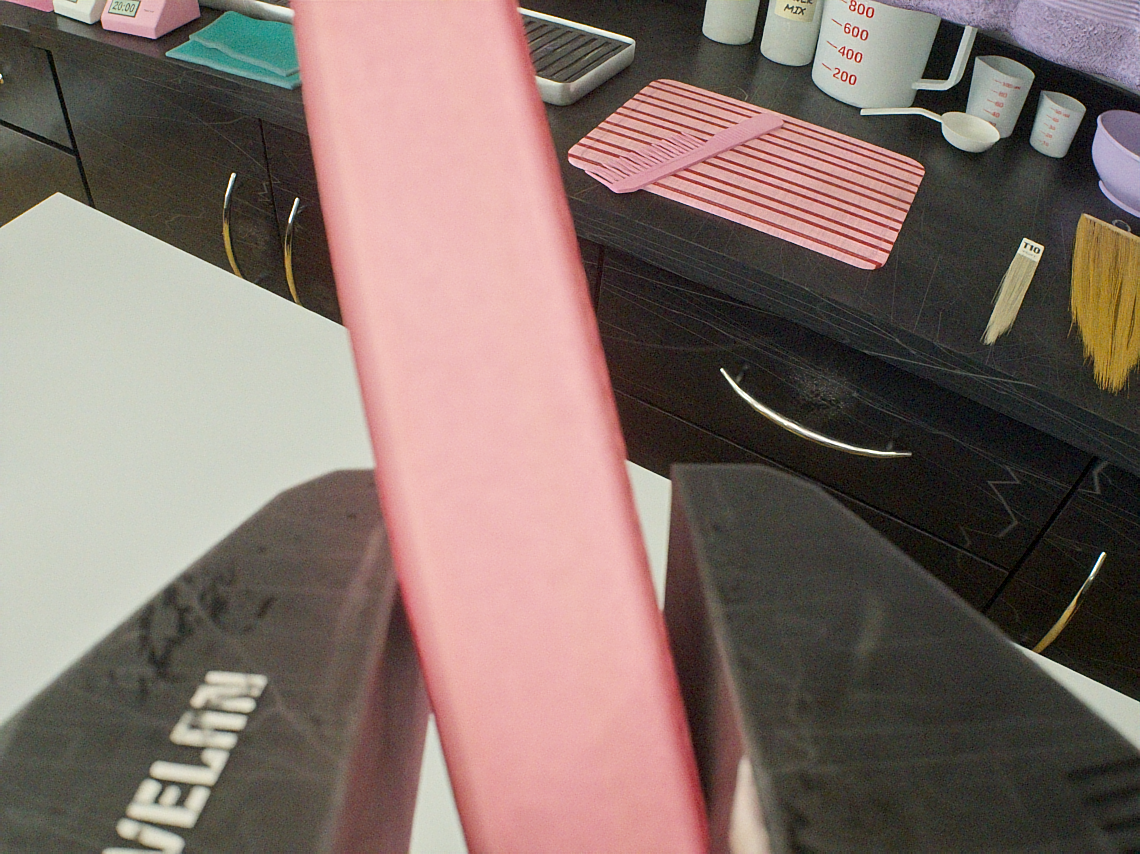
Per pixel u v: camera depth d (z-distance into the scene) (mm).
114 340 678
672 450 793
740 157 699
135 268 744
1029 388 541
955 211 680
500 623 72
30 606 507
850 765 56
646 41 865
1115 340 572
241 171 869
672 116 741
